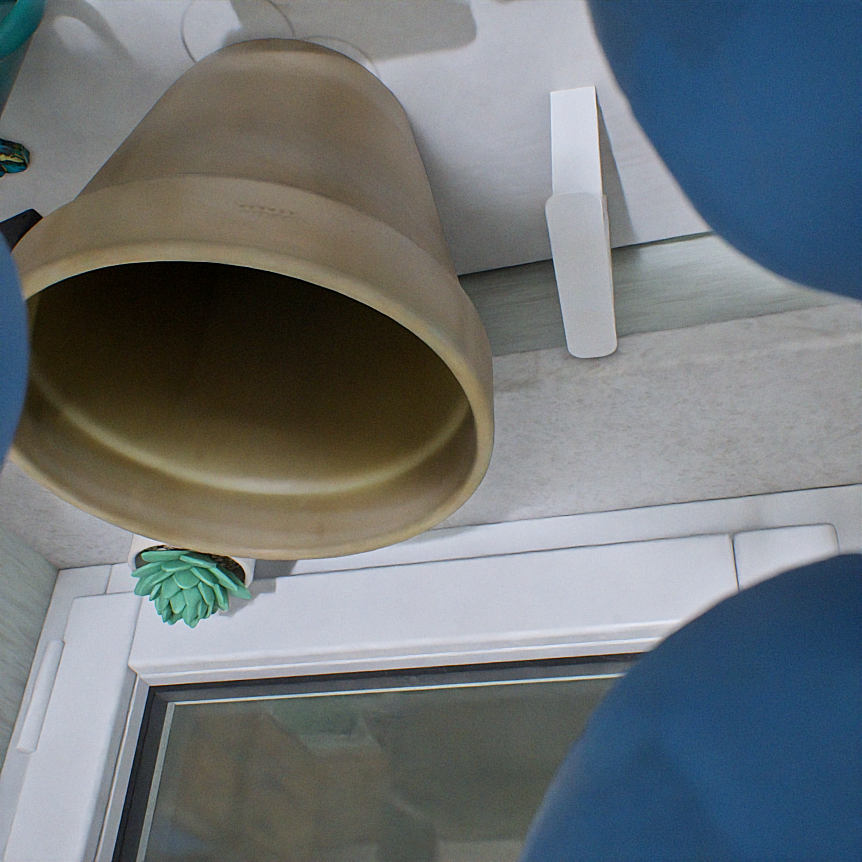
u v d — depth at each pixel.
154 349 0.618
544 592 0.691
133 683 0.769
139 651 0.763
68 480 0.562
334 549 0.593
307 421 0.632
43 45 0.589
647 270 0.693
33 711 0.752
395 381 0.612
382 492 0.595
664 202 0.654
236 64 0.542
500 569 0.711
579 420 0.656
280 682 0.755
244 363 0.645
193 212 0.419
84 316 0.572
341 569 0.777
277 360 0.649
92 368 0.581
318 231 0.425
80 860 0.686
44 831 0.703
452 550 0.757
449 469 0.552
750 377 0.612
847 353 0.590
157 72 0.599
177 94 0.535
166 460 0.607
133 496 0.590
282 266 0.410
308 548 0.598
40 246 0.437
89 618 0.795
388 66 0.586
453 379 0.553
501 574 0.709
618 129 0.611
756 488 0.706
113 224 0.421
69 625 0.797
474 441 0.510
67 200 0.683
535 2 0.549
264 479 0.620
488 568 0.714
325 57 0.562
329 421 0.628
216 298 0.651
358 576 0.743
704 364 0.605
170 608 0.691
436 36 0.569
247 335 0.652
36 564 0.839
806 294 0.643
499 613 0.692
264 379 0.644
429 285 0.450
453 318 0.457
